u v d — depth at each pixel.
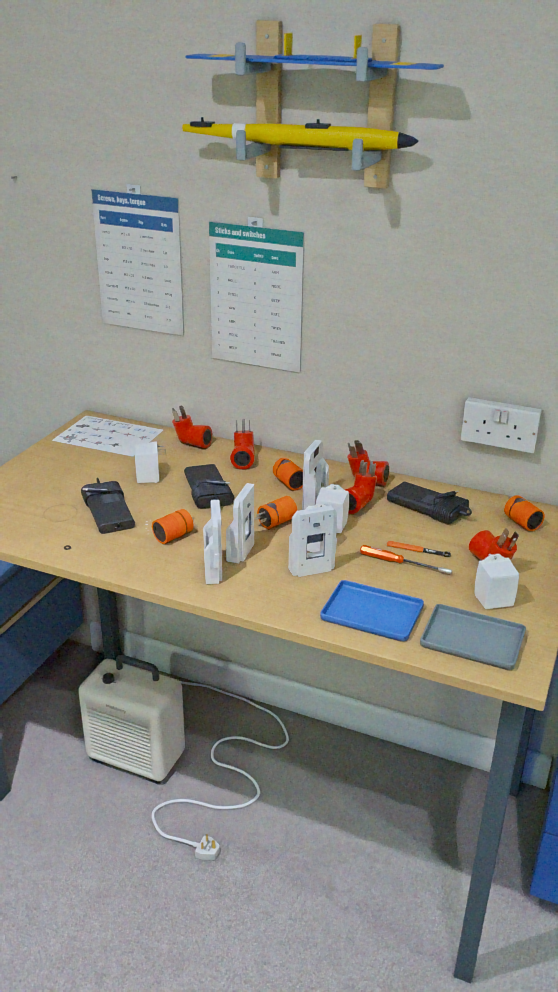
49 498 1.833
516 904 1.892
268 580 1.591
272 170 1.735
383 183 1.662
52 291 2.093
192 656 2.444
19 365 2.235
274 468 1.895
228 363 1.992
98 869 1.953
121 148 1.860
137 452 1.865
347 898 1.899
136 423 2.149
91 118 1.856
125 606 2.477
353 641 1.446
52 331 2.146
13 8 1.814
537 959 1.785
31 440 2.334
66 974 1.746
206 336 1.983
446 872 1.958
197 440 2.013
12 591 2.174
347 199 1.721
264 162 1.734
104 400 2.179
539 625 1.488
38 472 1.929
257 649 2.353
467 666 1.396
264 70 1.621
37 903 1.880
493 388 1.776
